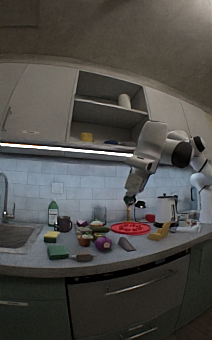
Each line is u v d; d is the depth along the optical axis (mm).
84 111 966
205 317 411
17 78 730
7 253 338
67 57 1214
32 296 278
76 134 1077
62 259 371
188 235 546
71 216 921
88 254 381
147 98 1034
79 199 973
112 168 1120
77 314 290
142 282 398
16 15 616
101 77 986
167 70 1352
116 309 332
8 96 682
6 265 266
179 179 1324
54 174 966
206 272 505
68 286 326
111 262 366
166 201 800
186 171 1389
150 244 505
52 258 362
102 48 1118
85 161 1066
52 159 990
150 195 1164
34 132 683
